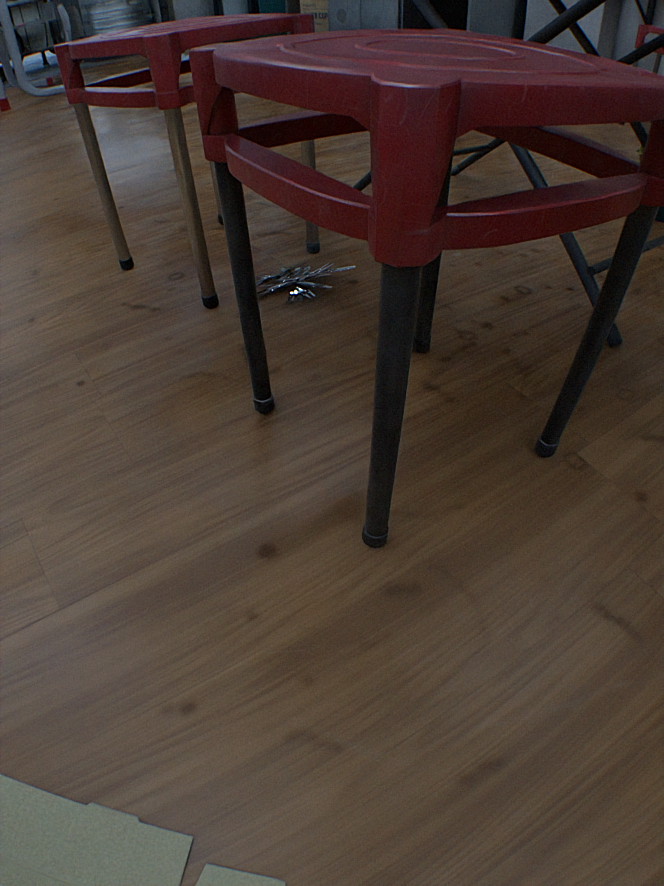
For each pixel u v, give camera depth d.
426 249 0.280
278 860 0.374
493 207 0.289
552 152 0.421
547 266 0.958
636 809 0.377
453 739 0.439
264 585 0.552
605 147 0.388
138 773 0.425
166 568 0.568
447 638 0.505
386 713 0.459
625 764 0.406
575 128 1.687
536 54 0.327
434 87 0.206
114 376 0.781
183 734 0.450
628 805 0.380
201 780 0.422
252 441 0.683
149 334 0.846
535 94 0.226
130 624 0.525
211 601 0.541
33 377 0.792
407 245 0.276
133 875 0.360
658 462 0.636
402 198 0.252
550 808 0.389
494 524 0.589
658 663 0.467
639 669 0.466
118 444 0.689
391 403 0.389
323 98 0.251
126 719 0.459
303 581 0.553
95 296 0.938
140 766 0.429
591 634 0.495
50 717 0.458
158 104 0.594
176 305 0.899
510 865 0.359
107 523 0.608
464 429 0.684
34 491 0.642
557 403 0.580
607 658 0.477
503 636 0.502
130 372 0.785
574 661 0.479
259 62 0.273
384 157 0.239
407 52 0.291
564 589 0.531
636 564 0.543
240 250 0.512
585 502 0.602
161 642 0.512
